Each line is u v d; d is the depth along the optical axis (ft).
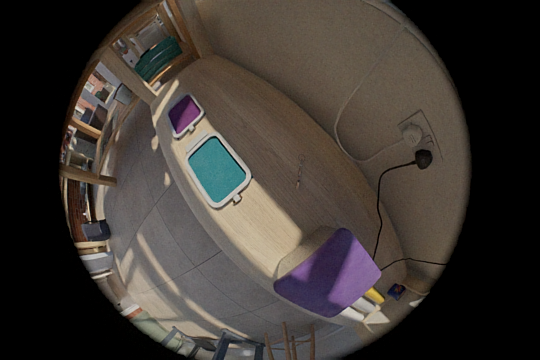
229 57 1.768
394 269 0.653
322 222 0.934
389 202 1.049
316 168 1.031
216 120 1.171
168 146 1.146
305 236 0.917
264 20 0.658
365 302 0.498
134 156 1.978
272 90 1.223
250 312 1.220
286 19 0.541
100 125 2.374
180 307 1.129
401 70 0.254
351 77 0.655
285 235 0.928
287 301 0.754
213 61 1.442
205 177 1.044
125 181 1.859
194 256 1.523
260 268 0.868
